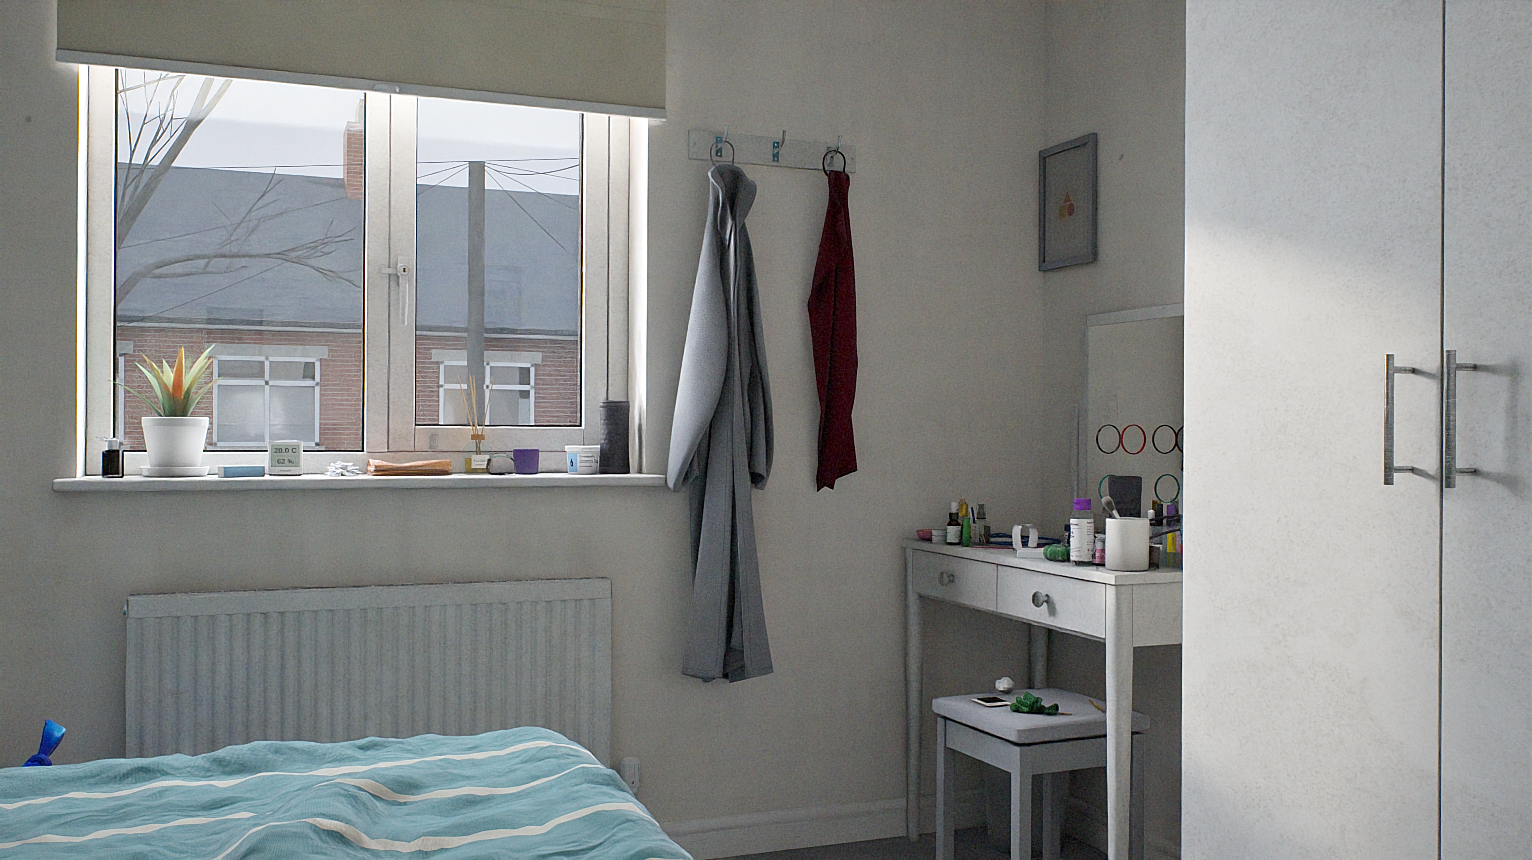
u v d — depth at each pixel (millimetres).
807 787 3312
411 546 2957
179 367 2797
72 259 2708
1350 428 1816
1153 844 3093
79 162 2726
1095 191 3329
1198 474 2106
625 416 3173
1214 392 2072
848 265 3248
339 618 2829
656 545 3166
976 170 3488
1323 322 1863
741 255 3155
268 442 2881
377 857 1314
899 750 3406
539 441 3219
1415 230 1717
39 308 2686
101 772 1605
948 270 3458
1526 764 1564
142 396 2806
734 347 3074
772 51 3275
